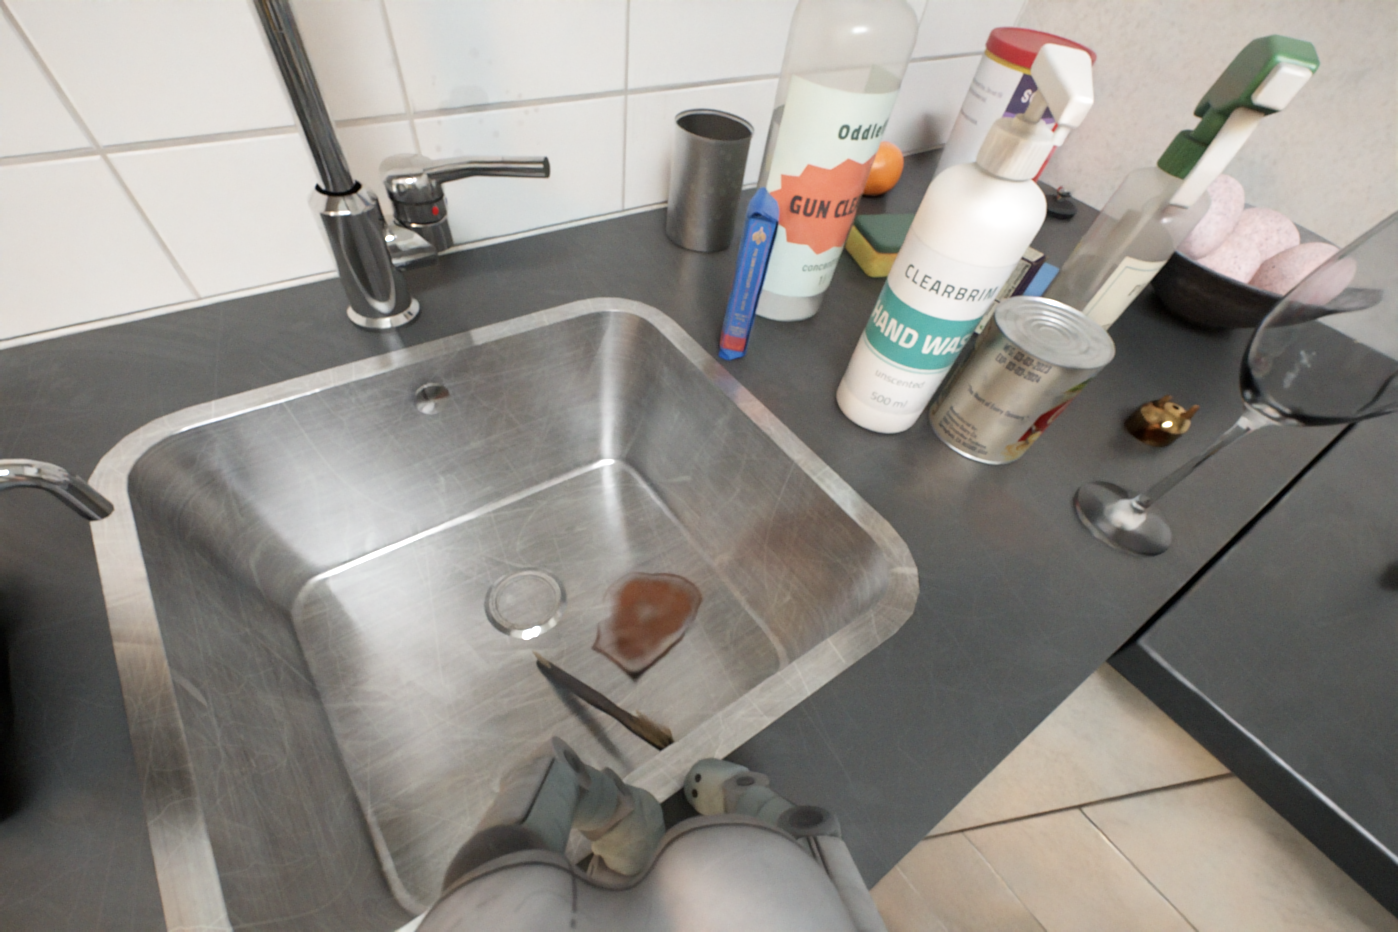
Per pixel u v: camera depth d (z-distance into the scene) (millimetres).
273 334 411
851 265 559
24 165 326
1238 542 393
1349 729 316
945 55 662
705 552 552
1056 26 672
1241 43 564
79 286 378
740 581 521
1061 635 332
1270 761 304
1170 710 337
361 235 370
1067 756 441
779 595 476
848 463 396
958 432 405
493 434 498
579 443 572
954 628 327
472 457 502
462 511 544
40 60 303
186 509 368
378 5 361
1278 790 307
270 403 369
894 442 414
